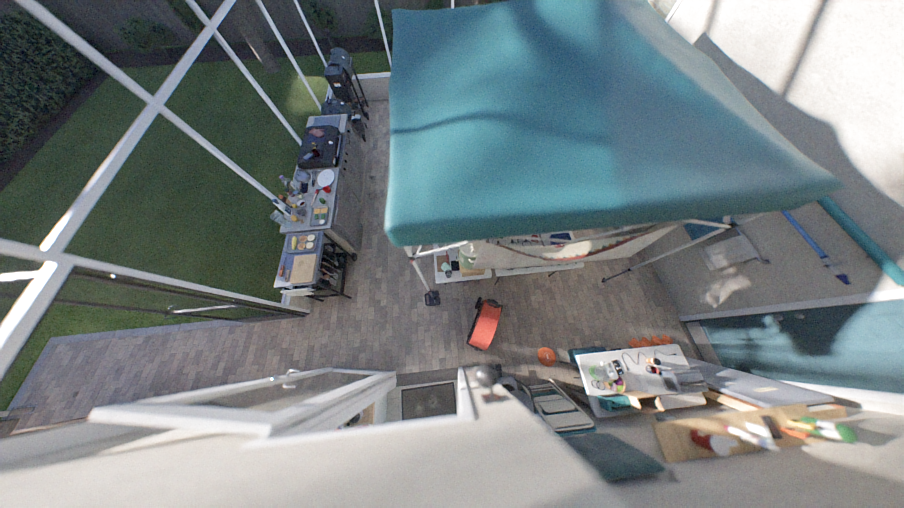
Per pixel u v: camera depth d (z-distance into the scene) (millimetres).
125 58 5992
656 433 1409
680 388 1953
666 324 3063
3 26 4547
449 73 1574
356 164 3805
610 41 1323
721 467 1260
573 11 1325
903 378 1583
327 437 863
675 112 1352
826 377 1912
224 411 1049
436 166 1269
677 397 2081
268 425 933
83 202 1285
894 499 943
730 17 2279
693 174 1310
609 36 1323
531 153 1282
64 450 1097
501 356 2914
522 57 1339
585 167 1288
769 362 2255
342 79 3870
